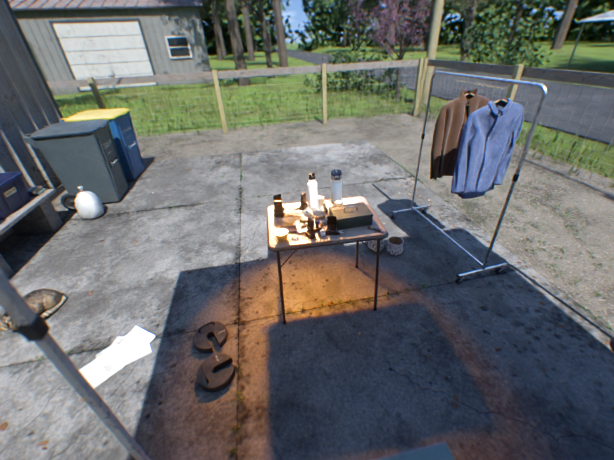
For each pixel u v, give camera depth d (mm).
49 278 2708
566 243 2846
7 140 3519
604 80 3562
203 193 4132
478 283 2436
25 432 1614
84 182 3721
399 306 2262
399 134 6240
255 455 1481
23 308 771
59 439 1578
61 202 3732
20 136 3758
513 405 1631
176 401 1723
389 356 1911
